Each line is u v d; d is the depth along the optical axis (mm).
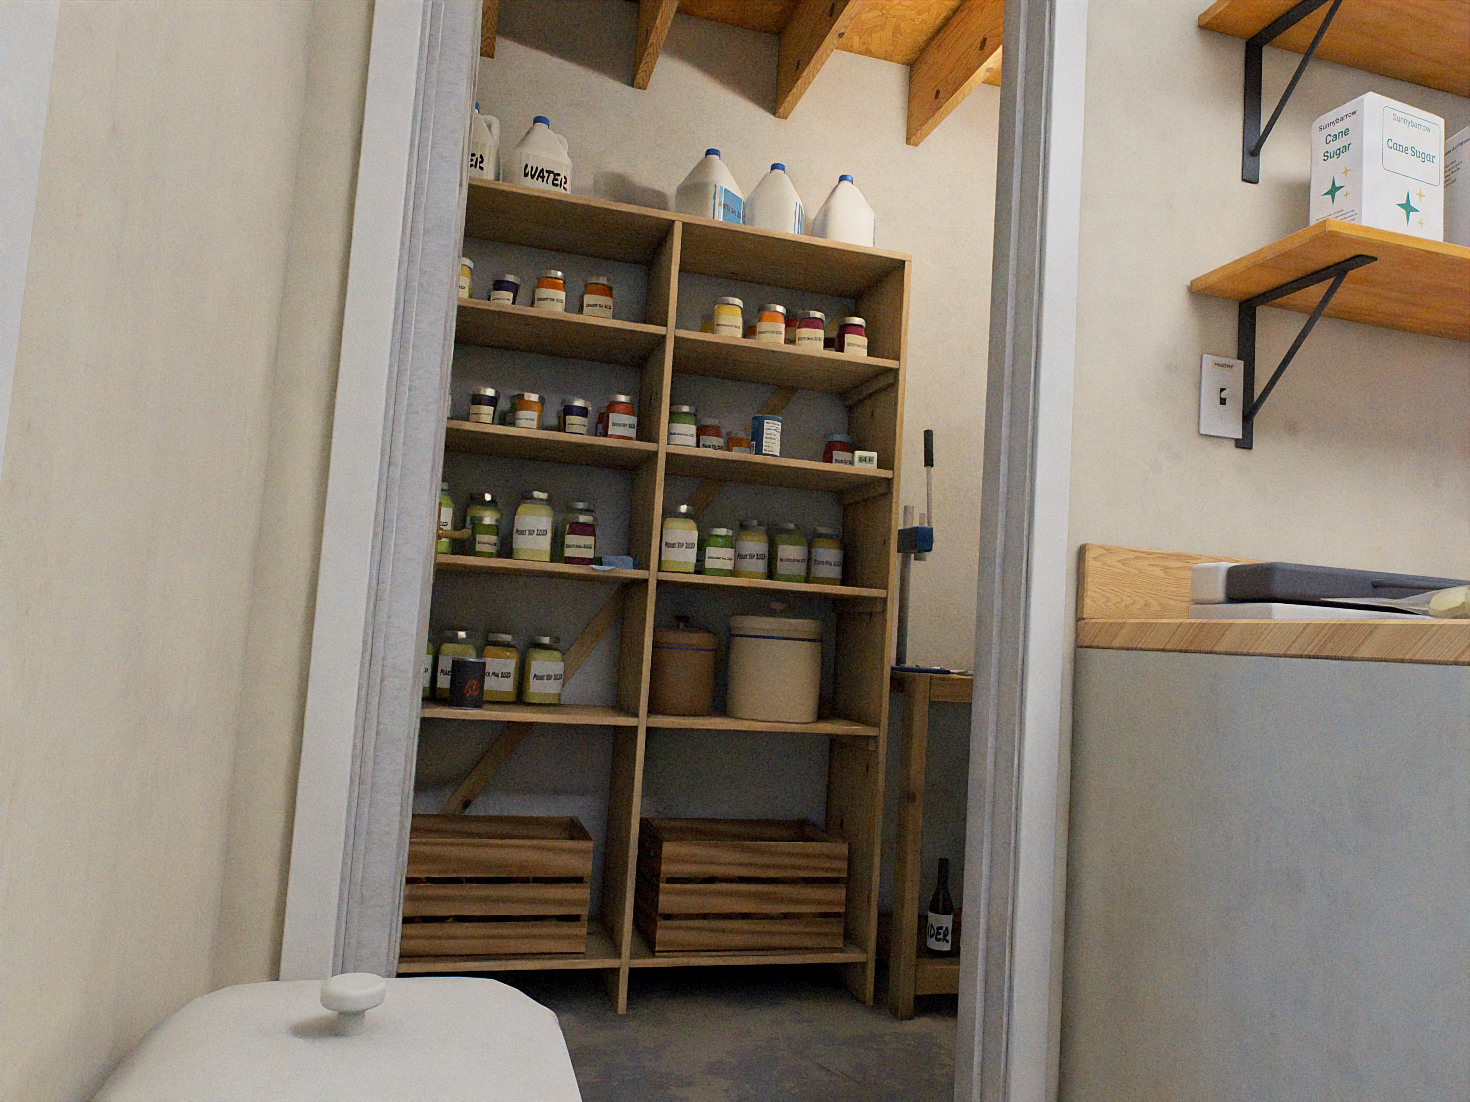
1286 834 998
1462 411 1572
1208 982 1080
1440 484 1551
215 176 797
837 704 2809
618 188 2776
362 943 1218
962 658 2969
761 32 2918
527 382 2678
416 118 1172
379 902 1226
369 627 1125
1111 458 1396
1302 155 1517
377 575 1161
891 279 2695
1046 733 1328
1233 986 1046
